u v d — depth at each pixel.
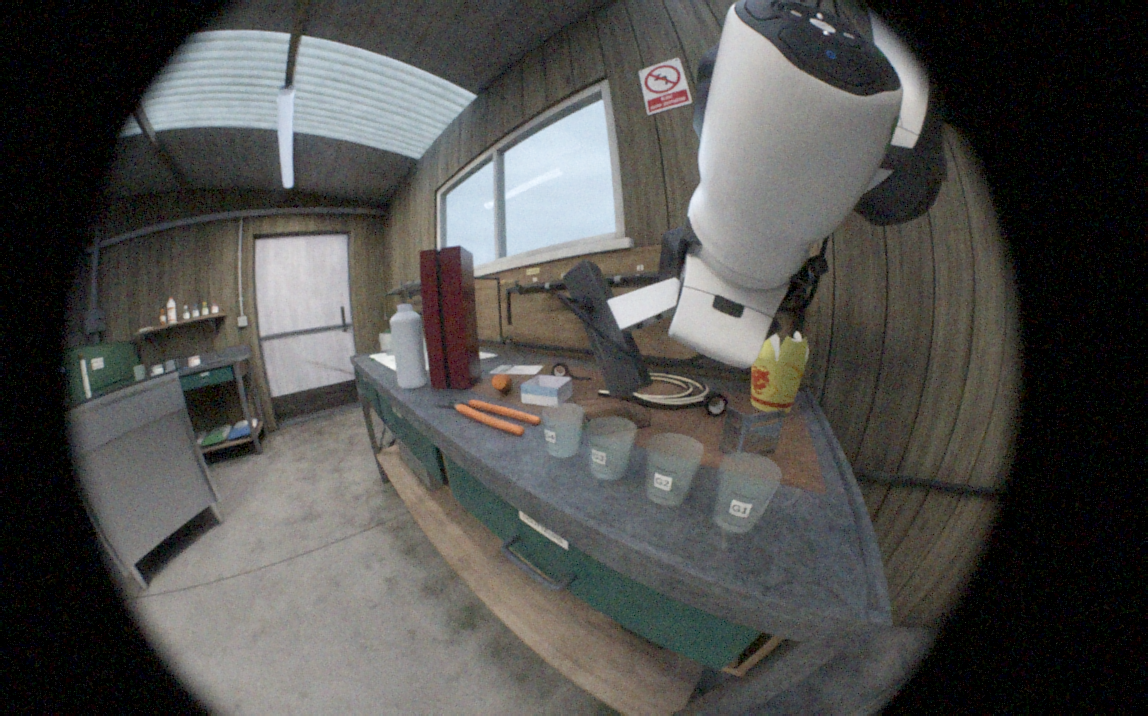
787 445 0.283
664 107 0.546
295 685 0.228
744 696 0.098
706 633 0.147
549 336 1.043
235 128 0.633
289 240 1.891
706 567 0.139
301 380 2.216
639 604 0.200
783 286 0.127
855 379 0.382
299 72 0.537
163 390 0.480
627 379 0.197
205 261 1.183
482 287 1.299
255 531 0.770
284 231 1.757
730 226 0.109
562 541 0.262
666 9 0.371
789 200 0.068
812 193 0.059
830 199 0.056
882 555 0.268
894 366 0.298
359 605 0.619
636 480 0.273
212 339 1.368
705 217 0.125
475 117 1.144
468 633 0.601
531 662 0.511
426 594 0.735
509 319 0.989
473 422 0.449
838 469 0.202
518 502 0.270
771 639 0.108
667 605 0.176
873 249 0.294
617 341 0.203
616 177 0.749
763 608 0.100
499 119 1.022
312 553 0.786
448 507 0.972
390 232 2.372
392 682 0.378
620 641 0.435
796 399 0.435
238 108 0.507
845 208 0.057
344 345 2.550
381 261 2.615
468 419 0.462
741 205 0.090
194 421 1.226
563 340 0.997
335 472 1.447
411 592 0.732
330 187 1.853
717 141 0.077
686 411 0.445
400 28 0.534
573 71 0.694
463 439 0.387
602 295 0.214
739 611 0.111
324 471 1.437
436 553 0.943
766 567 0.129
